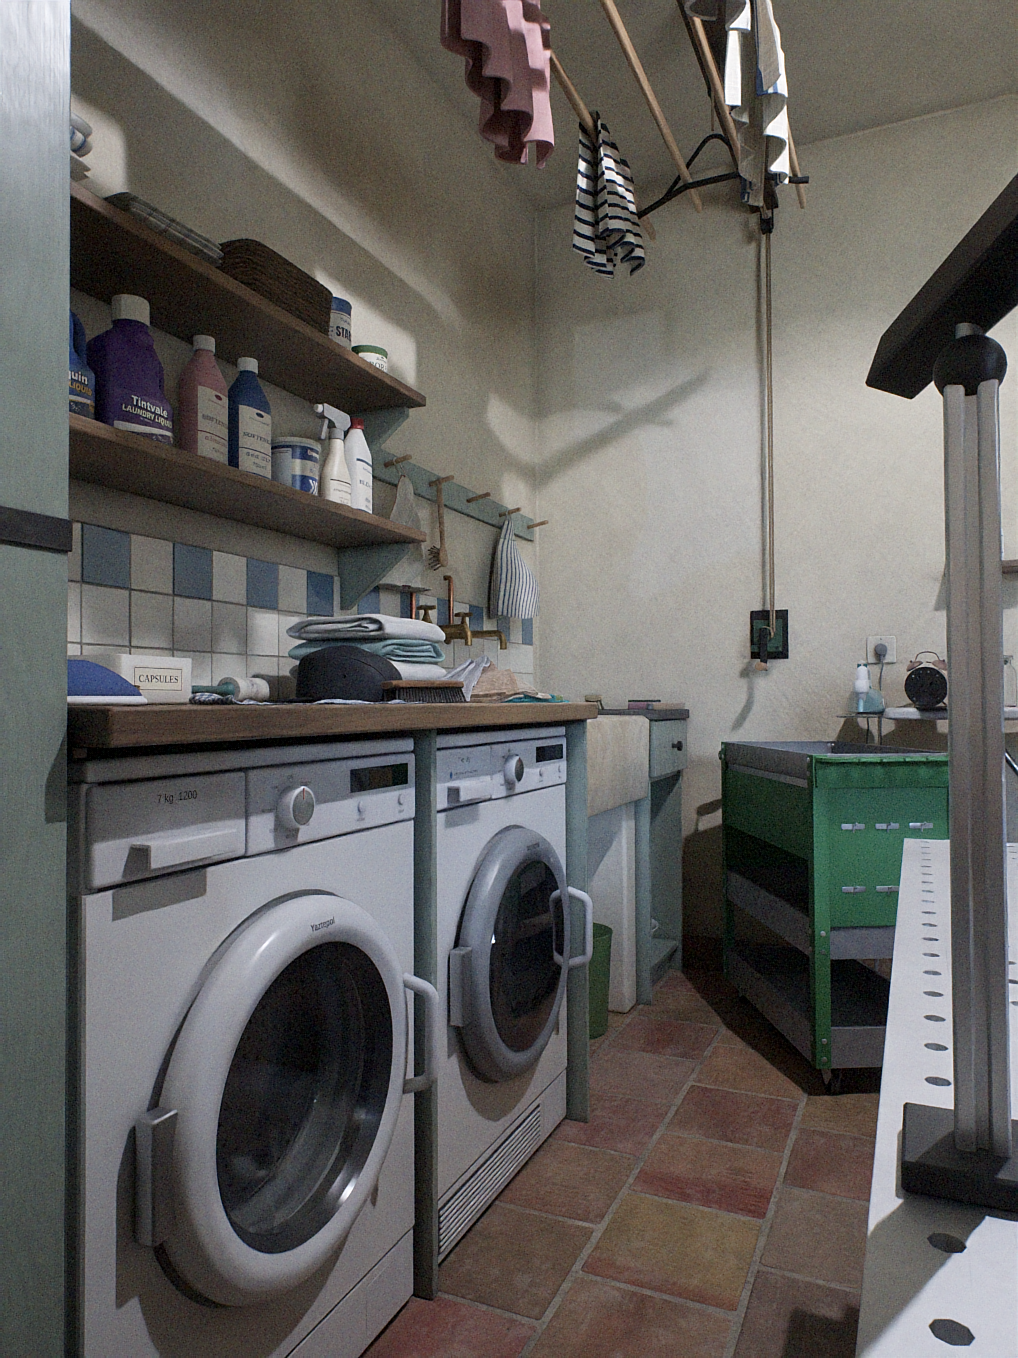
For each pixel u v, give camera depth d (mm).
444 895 1462
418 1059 1388
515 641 3135
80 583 1516
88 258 1416
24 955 755
